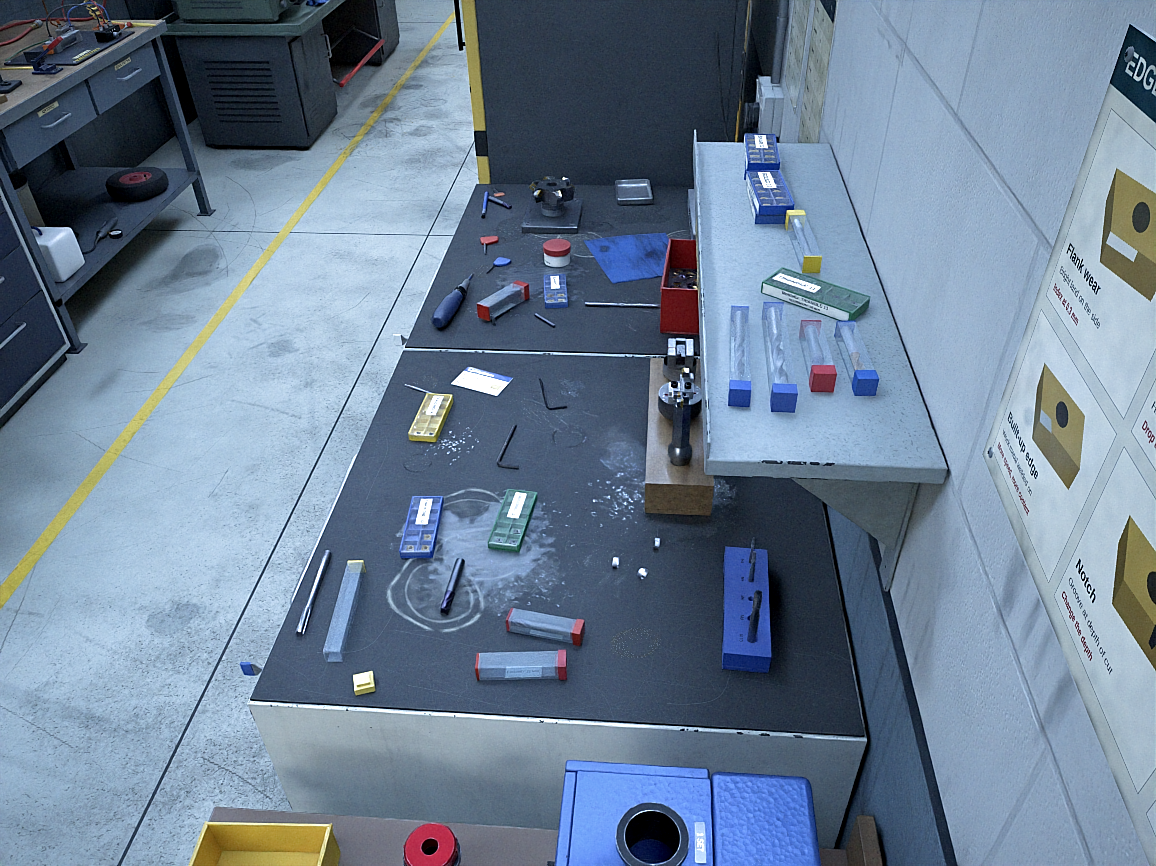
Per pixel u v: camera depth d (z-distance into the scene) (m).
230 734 2.101
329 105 5.265
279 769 1.073
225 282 3.845
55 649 2.307
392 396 1.441
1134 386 0.452
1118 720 0.456
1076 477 0.510
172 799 1.975
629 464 1.297
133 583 2.482
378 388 3.200
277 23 4.774
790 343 0.880
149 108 5.010
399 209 4.401
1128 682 0.448
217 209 4.442
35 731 2.117
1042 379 0.560
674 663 1.020
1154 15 0.451
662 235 1.877
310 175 4.763
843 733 0.945
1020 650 0.584
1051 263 0.553
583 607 1.087
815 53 1.451
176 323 3.583
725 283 0.977
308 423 3.045
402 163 4.871
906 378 0.829
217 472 2.851
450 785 1.064
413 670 1.019
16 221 3.098
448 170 4.781
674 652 1.032
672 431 1.187
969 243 0.708
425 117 5.448
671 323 1.561
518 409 1.407
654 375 1.377
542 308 1.651
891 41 0.975
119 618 2.384
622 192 2.050
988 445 0.646
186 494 2.771
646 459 1.219
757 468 0.744
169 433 3.016
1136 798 0.437
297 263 3.971
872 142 1.047
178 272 3.925
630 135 2.080
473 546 1.172
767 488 1.250
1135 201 0.458
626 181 2.076
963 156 0.729
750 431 0.771
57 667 2.262
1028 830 0.563
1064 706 0.521
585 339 1.565
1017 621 0.591
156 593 2.452
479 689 0.997
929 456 0.741
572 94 2.033
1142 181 0.452
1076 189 0.523
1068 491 0.520
